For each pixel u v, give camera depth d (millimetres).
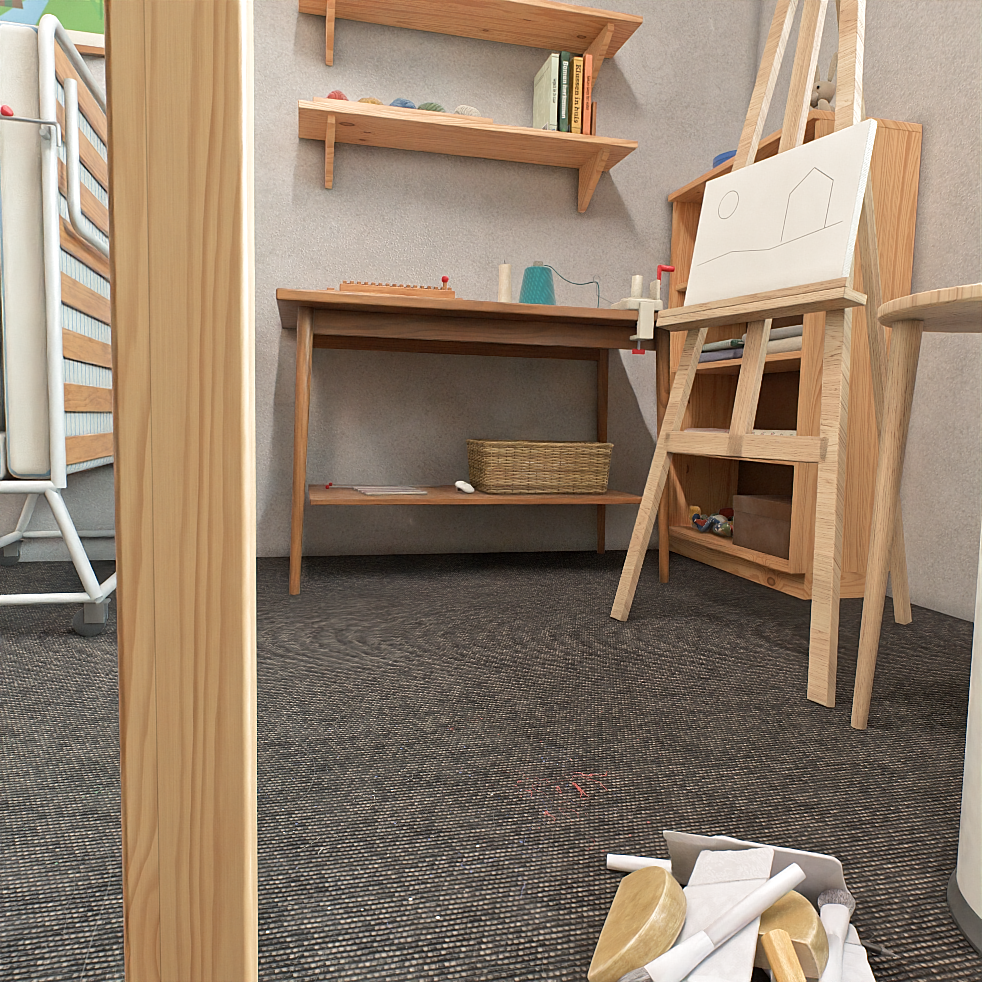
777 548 2109
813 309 1329
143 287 345
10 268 1414
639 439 2672
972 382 1795
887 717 1189
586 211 2546
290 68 2282
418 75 2374
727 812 886
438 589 2003
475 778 955
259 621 1653
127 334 345
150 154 341
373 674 1331
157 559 358
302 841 804
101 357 1742
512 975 618
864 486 1996
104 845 788
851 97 1343
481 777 958
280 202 2312
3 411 1657
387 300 1827
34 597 1451
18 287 1420
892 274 1955
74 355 1533
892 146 1919
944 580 1872
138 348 347
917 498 1954
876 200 1923
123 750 363
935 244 1899
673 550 2675
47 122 1366
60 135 1375
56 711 1134
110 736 1052
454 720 1136
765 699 1255
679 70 2578
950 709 1230
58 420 1430
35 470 1458
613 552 2637
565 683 1308
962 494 1821
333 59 2309
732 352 2321
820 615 1252
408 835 821
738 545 2285
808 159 1387
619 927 625
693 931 614
